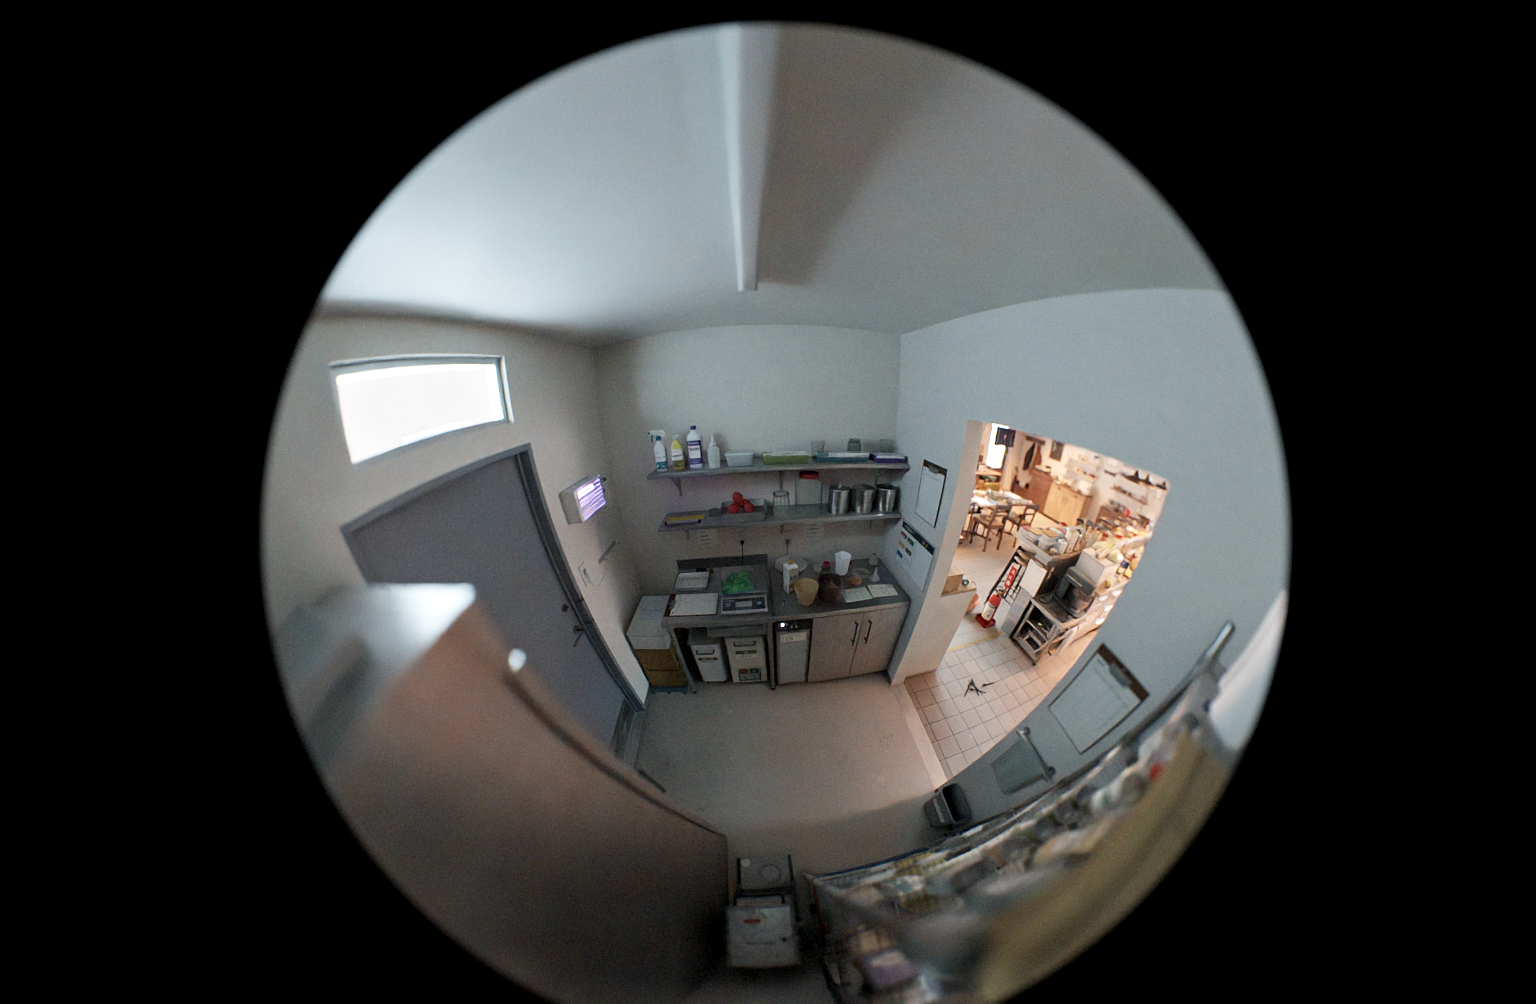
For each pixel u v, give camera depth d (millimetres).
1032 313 553
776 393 1586
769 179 254
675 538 1981
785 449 1759
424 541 459
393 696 74
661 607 1944
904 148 154
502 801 136
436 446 448
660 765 1447
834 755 1536
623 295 721
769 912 456
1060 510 4441
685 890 412
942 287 665
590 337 1096
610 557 1654
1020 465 5857
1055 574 1797
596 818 268
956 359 1028
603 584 1532
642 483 1764
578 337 1038
